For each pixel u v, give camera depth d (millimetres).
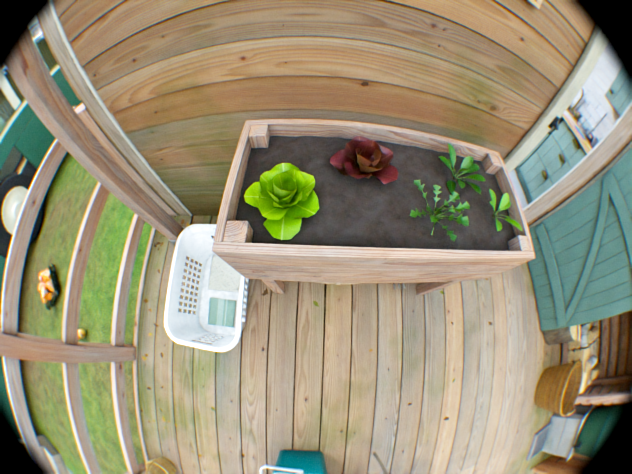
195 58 421
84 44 207
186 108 586
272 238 506
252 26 359
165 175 925
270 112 642
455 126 612
